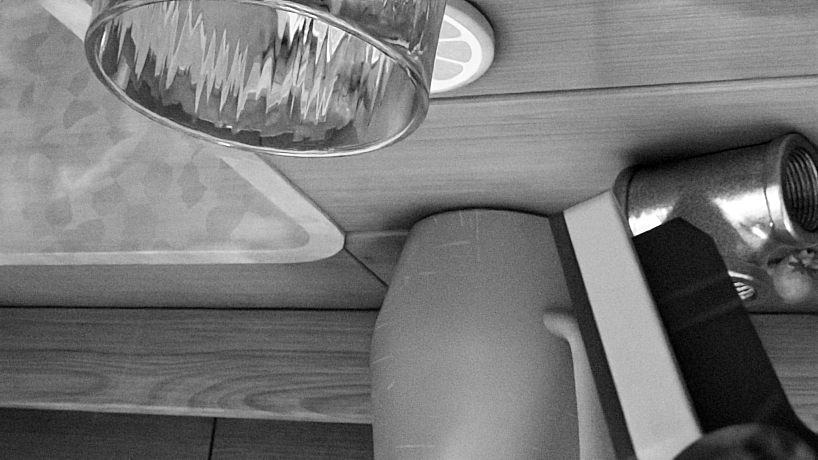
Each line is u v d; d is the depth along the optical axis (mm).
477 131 535
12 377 878
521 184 581
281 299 803
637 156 538
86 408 853
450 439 570
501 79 488
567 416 580
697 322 111
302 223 658
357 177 599
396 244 679
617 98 491
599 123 513
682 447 97
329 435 828
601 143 530
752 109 485
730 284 112
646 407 100
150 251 738
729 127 502
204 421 866
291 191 618
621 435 99
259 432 848
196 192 739
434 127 536
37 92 809
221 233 724
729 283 112
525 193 591
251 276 766
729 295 111
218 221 727
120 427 889
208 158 743
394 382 594
